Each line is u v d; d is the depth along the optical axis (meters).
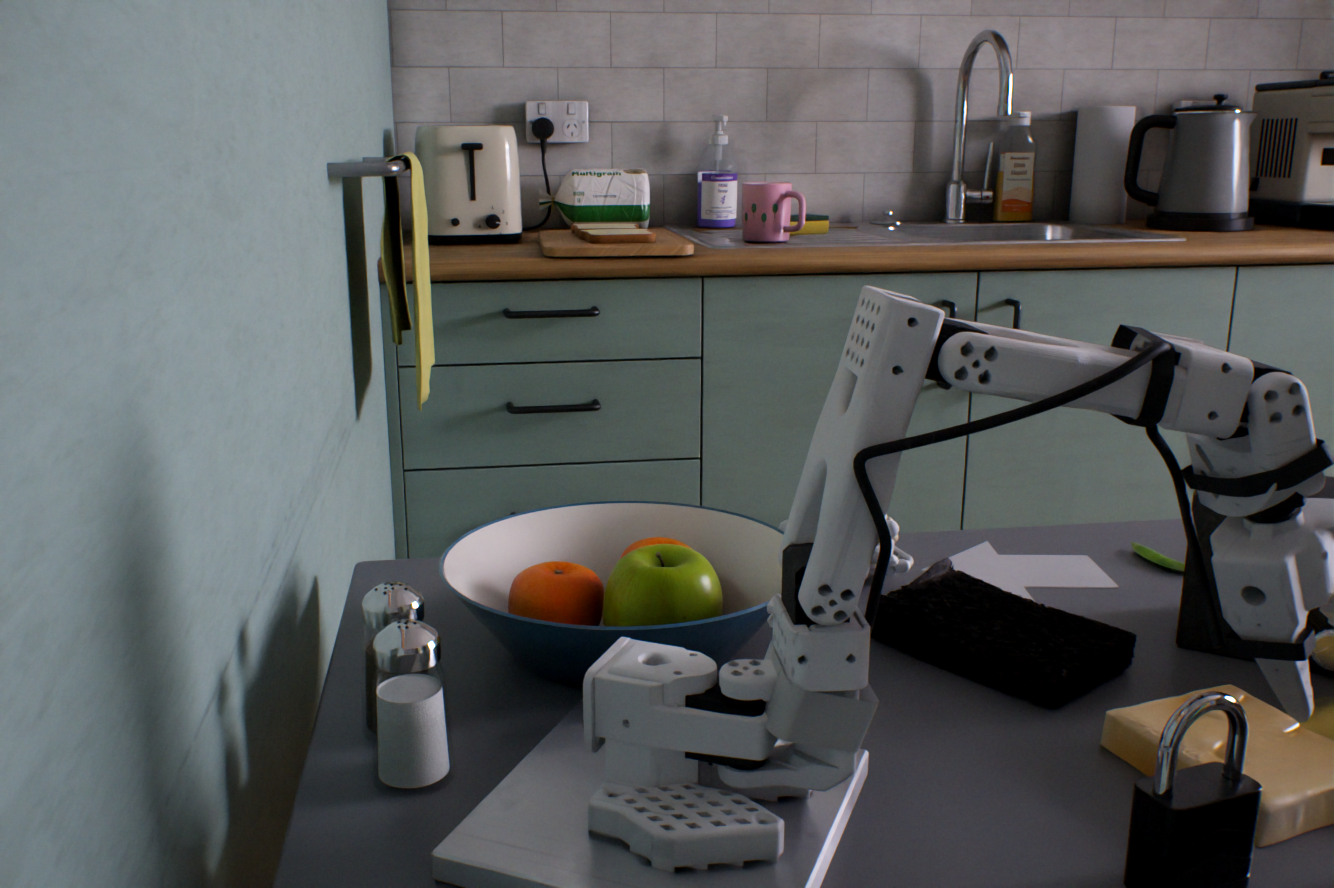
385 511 1.632
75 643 0.375
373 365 1.532
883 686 0.712
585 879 0.503
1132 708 0.636
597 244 1.722
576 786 0.575
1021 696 0.693
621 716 0.538
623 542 0.858
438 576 0.896
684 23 2.205
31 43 0.358
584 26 2.181
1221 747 0.596
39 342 0.355
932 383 1.840
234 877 0.591
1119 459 1.918
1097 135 2.261
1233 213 2.104
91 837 0.383
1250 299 1.881
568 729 0.631
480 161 1.876
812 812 0.552
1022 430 1.882
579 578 0.754
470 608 0.699
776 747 0.555
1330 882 0.523
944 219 2.319
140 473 0.455
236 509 0.632
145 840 0.442
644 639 0.654
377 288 1.649
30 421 0.345
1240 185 2.102
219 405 0.600
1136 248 1.819
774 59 2.244
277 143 0.820
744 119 2.264
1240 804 0.503
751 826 0.510
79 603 0.380
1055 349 0.477
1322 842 0.553
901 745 0.643
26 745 0.332
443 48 2.156
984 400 1.860
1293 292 1.889
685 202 2.287
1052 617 0.750
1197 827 0.498
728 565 0.822
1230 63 2.372
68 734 0.366
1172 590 0.861
